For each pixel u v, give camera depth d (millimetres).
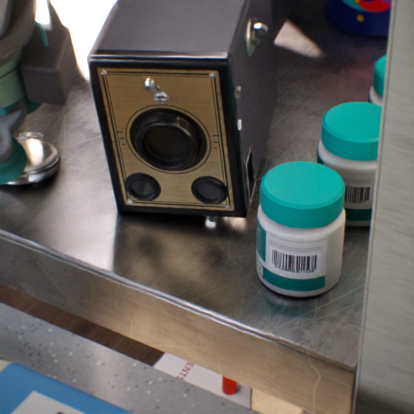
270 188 572
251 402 626
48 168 683
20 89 590
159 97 592
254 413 470
